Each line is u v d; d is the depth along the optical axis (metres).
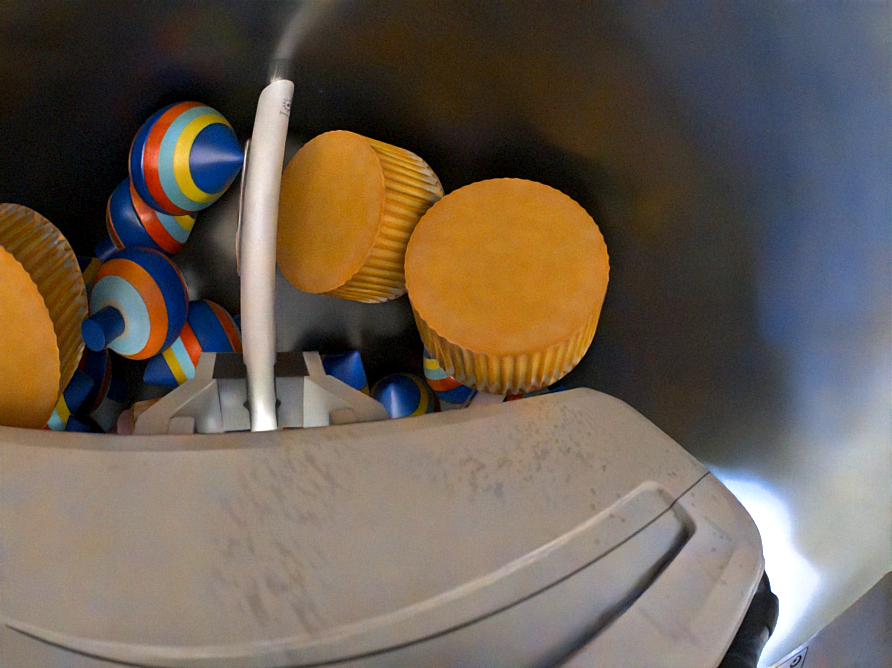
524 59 0.062
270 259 0.083
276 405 0.087
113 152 0.073
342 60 0.075
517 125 0.085
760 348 0.074
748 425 0.083
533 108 0.076
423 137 0.112
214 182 0.078
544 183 0.102
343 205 0.094
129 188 0.078
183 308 0.090
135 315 0.073
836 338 0.051
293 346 0.153
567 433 0.074
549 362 0.084
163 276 0.081
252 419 0.086
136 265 0.073
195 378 0.070
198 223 0.120
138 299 0.073
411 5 0.053
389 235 0.094
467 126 0.096
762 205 0.053
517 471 0.059
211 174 0.076
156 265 0.079
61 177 0.058
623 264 0.103
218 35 0.054
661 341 0.106
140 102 0.063
